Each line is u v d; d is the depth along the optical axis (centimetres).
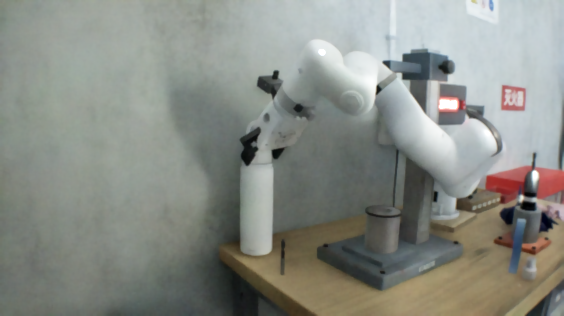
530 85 186.2
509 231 98.8
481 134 69.0
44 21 67.0
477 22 149.2
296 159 104.6
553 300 89.9
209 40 87.1
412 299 67.5
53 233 72.4
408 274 74.8
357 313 63.3
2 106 64.6
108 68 75.4
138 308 84.3
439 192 109.8
